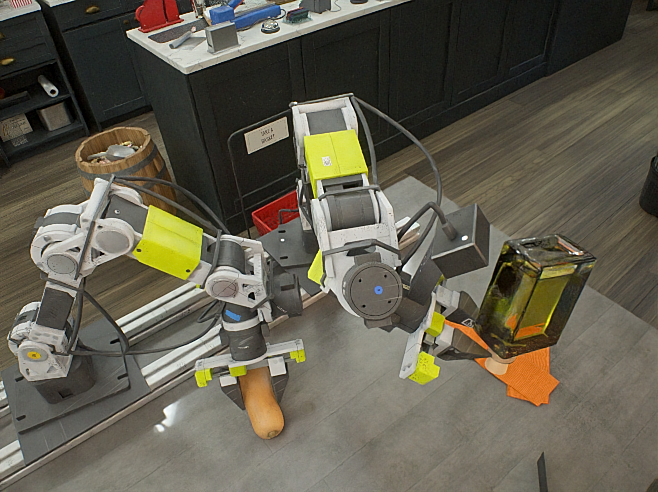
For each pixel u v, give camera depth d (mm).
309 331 897
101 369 795
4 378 801
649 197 2391
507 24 3050
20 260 2472
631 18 4565
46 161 3200
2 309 2222
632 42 4115
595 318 876
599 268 2184
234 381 720
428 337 538
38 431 726
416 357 519
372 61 2509
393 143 2931
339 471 704
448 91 3020
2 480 700
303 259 959
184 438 756
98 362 805
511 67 3356
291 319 921
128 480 710
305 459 721
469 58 3006
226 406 794
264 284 693
